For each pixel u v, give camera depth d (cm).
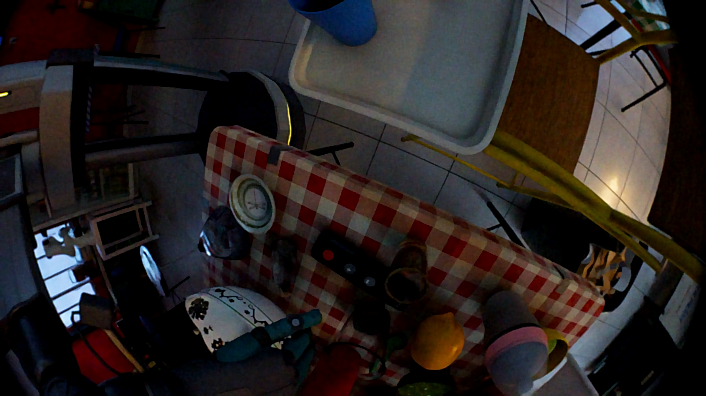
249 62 112.9
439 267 26.3
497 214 70.7
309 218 31.6
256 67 111.9
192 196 158.7
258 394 12.2
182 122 146.6
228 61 118.3
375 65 21.9
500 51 16.6
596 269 33.6
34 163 16.7
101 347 156.9
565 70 24.0
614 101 45.9
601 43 40.1
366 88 22.9
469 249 24.4
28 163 14.8
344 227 29.9
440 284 26.7
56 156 21.6
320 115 105.1
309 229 32.1
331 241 29.2
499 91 17.2
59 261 127.3
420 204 28.4
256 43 108.6
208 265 45.4
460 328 23.0
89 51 28.8
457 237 24.7
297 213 32.2
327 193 29.7
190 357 151.9
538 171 18.0
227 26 113.2
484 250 23.7
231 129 34.7
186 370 10.6
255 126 89.9
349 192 28.6
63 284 130.9
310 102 105.4
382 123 95.7
